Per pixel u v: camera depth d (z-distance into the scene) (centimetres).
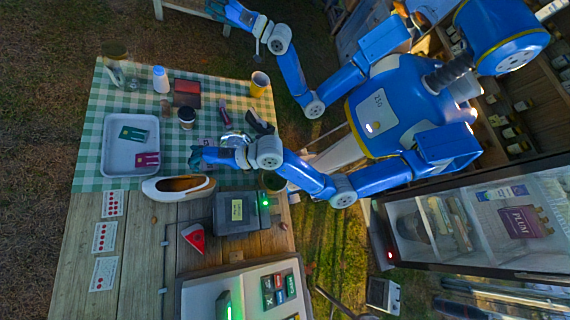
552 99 135.5
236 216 67.6
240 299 52.5
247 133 94.8
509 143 143.0
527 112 145.6
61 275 56.0
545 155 118.6
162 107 81.7
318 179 61.3
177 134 81.9
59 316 53.3
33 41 140.6
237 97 99.7
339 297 162.3
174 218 71.3
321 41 275.4
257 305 56.9
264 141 51.2
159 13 181.8
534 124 142.6
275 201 84.1
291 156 54.8
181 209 73.2
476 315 165.0
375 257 188.5
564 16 131.1
